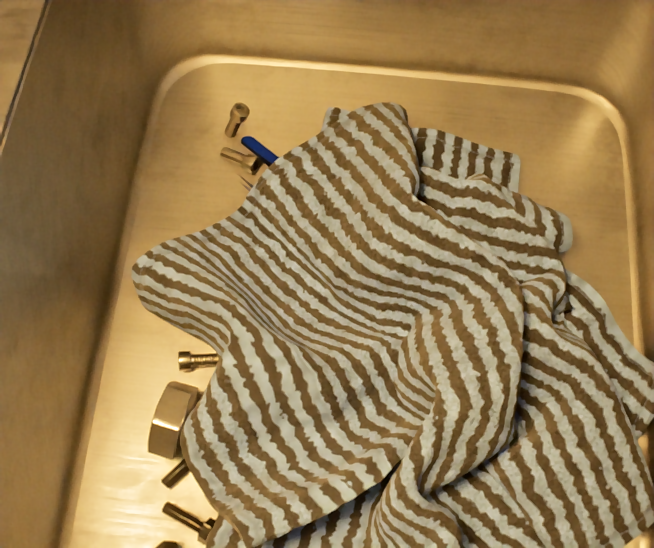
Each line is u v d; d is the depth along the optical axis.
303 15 0.508
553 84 0.541
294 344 0.417
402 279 0.423
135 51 0.491
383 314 0.447
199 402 0.410
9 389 0.355
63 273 0.408
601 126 0.530
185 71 0.544
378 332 0.451
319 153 0.484
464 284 0.417
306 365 0.412
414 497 0.368
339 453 0.416
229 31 0.528
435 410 0.368
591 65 0.521
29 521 0.382
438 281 0.420
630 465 0.406
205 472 0.410
